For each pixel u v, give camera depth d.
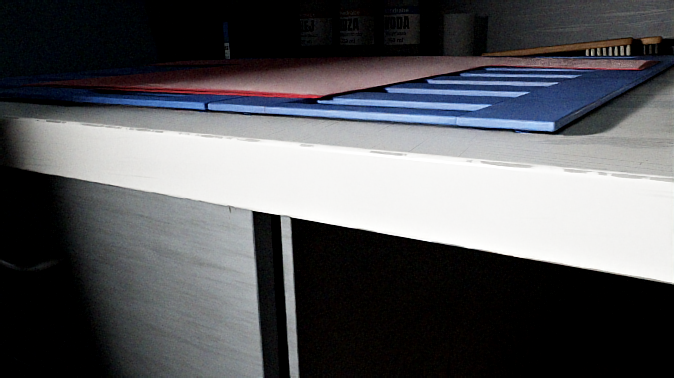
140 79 0.598
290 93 0.424
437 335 0.594
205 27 1.308
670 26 0.890
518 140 0.291
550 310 0.971
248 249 0.374
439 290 0.585
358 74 0.578
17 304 0.555
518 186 0.245
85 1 1.070
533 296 0.875
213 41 1.332
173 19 1.235
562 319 1.051
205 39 1.312
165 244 0.417
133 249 0.439
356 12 1.048
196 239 0.398
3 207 0.528
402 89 0.465
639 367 1.027
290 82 0.511
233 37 1.347
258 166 0.320
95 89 0.539
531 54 0.901
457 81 0.516
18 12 0.976
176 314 0.428
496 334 0.750
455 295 0.621
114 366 0.488
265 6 1.284
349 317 0.449
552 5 0.973
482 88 0.442
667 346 0.995
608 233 0.230
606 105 0.400
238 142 0.324
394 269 0.501
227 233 0.381
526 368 0.888
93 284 0.478
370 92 0.440
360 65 0.716
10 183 0.513
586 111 0.336
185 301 0.420
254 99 0.418
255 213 0.368
